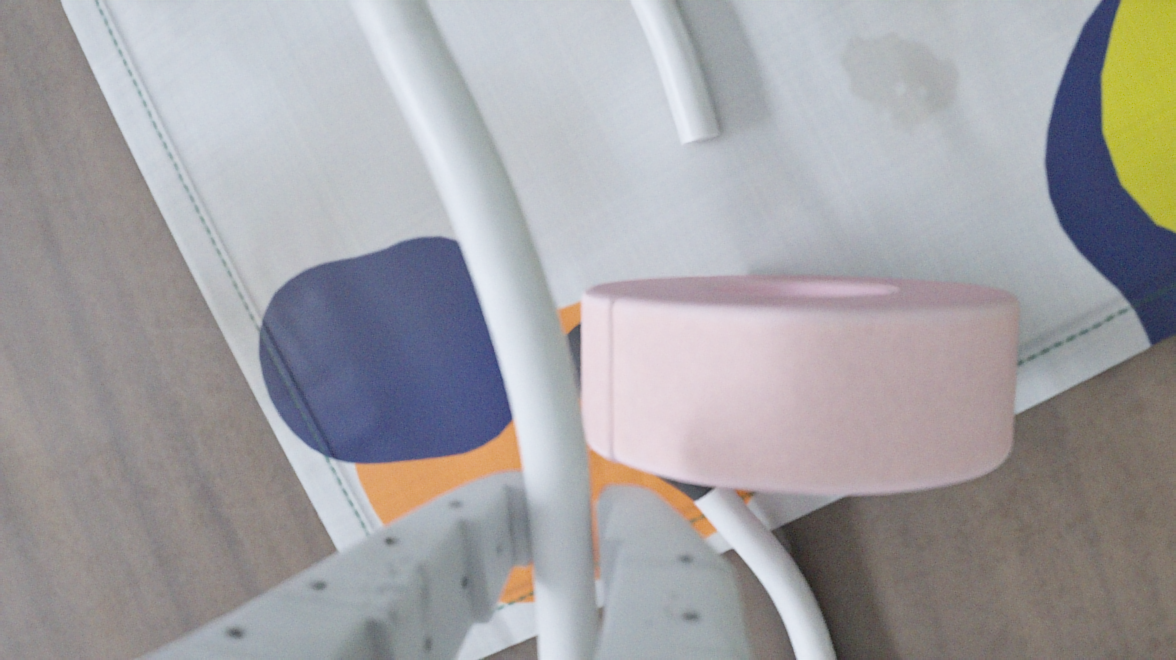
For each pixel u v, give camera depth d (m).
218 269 0.209
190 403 0.217
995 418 0.128
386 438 0.206
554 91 0.190
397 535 0.098
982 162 0.176
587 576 0.111
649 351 0.130
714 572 0.090
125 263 0.216
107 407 0.221
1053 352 0.178
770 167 0.184
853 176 0.181
